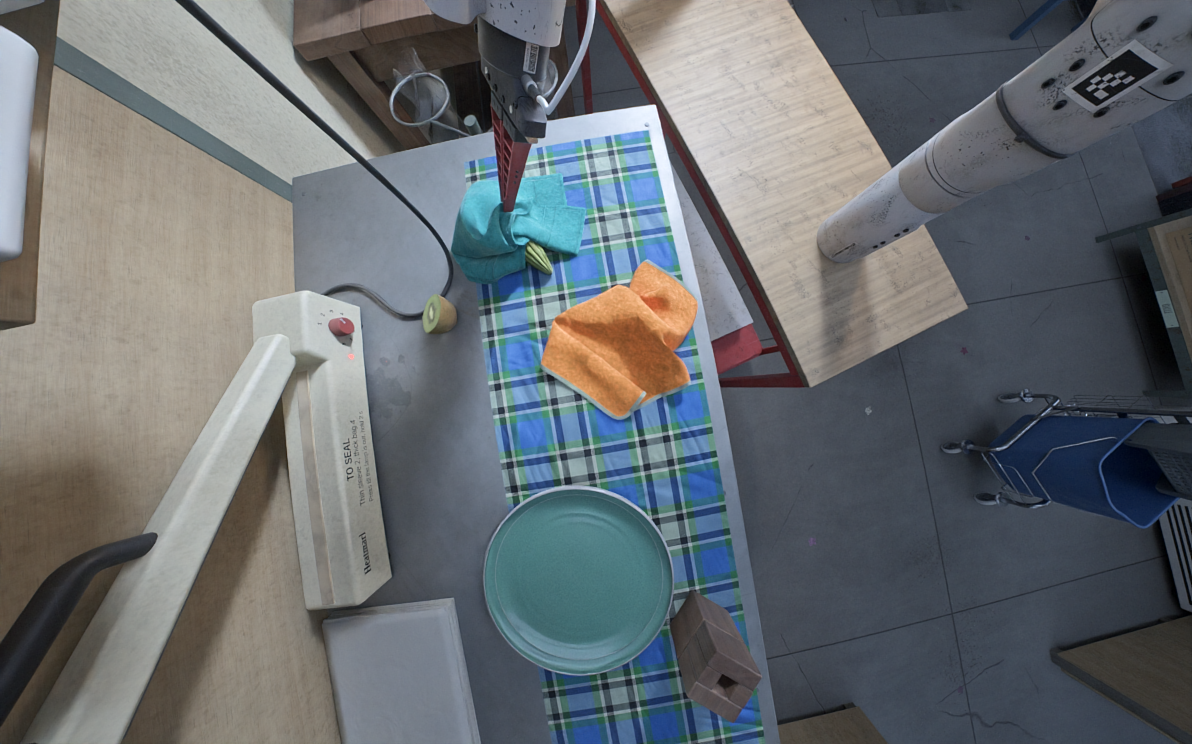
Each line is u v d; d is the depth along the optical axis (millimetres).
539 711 341
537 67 206
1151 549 1151
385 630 333
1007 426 1203
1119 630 1123
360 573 306
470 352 379
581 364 367
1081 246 1271
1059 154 206
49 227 196
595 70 1357
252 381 254
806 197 454
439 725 323
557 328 365
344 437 321
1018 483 1020
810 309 439
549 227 378
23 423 176
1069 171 1304
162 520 189
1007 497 1095
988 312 1246
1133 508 822
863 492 1186
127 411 223
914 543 1166
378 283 388
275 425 339
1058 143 202
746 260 453
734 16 485
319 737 311
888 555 1163
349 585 297
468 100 1058
